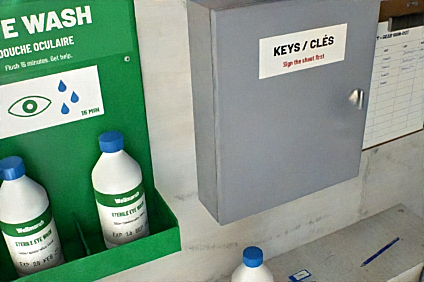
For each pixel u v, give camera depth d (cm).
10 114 62.2
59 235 74.1
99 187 65.8
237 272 78.4
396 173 110.0
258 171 76.4
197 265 92.6
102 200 66.8
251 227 94.8
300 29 67.8
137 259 70.3
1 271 69.3
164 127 75.2
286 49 68.2
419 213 123.4
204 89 69.7
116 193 65.6
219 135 69.6
